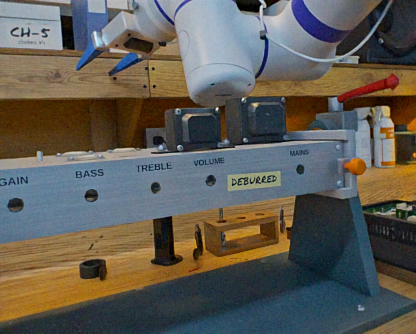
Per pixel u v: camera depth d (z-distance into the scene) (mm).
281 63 568
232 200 401
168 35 640
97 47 673
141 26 630
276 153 426
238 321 466
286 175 433
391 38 1369
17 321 497
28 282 663
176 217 830
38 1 1220
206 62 506
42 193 315
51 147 1069
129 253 779
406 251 637
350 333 437
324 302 503
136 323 475
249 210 918
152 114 1205
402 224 673
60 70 782
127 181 348
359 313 469
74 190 326
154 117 1209
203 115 408
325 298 514
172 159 368
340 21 496
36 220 313
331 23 501
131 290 576
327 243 578
